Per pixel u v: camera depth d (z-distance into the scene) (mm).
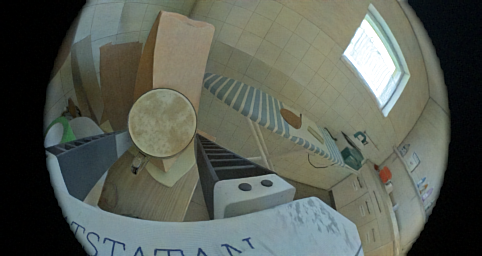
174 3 408
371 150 1139
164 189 252
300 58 756
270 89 929
